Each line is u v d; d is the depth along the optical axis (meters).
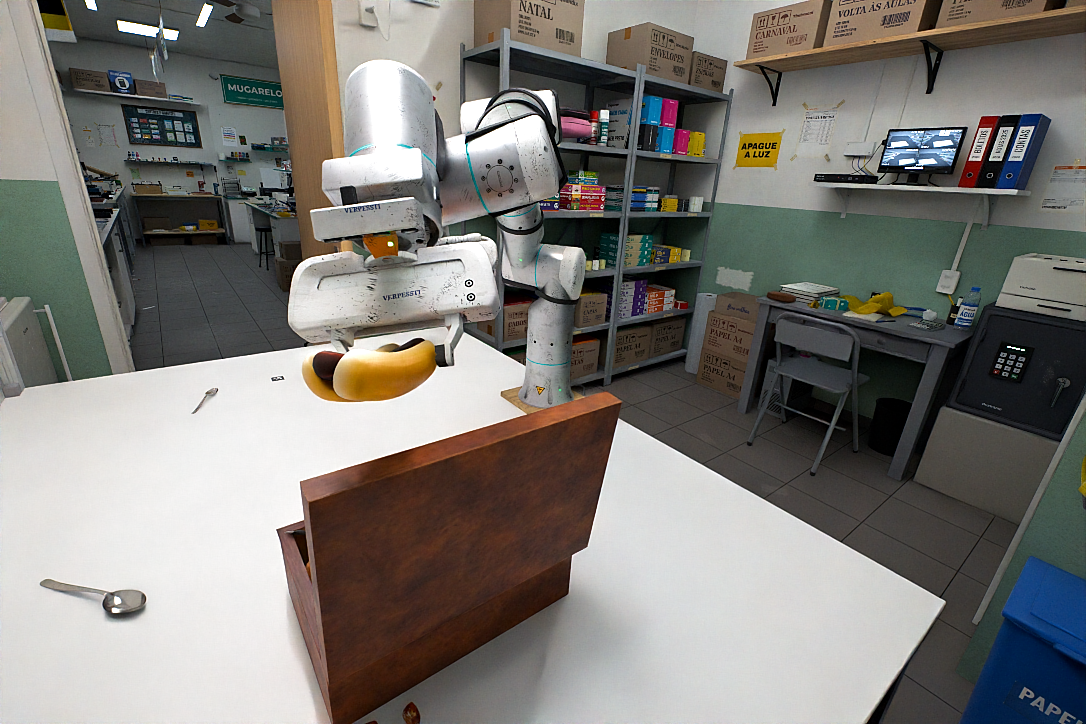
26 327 1.656
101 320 1.969
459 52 2.507
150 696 0.572
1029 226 2.285
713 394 3.359
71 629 0.647
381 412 1.268
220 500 0.907
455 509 0.481
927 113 2.507
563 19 2.366
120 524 0.835
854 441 2.641
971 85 2.358
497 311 0.475
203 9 5.285
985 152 2.169
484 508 0.508
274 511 0.886
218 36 6.453
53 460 0.998
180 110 7.792
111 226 3.517
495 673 0.620
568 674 0.623
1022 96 2.230
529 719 0.569
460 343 1.815
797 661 0.657
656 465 1.097
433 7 2.366
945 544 2.022
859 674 0.644
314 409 1.264
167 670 0.602
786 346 3.217
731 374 3.320
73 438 1.079
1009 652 1.106
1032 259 2.018
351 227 0.409
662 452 1.151
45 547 0.779
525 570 0.611
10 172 1.705
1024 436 2.095
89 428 1.121
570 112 2.596
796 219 3.111
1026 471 2.110
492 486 0.500
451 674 0.615
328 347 1.702
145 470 0.982
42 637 0.635
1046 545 1.262
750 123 3.237
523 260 1.190
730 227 3.480
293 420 1.204
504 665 0.630
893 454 2.673
